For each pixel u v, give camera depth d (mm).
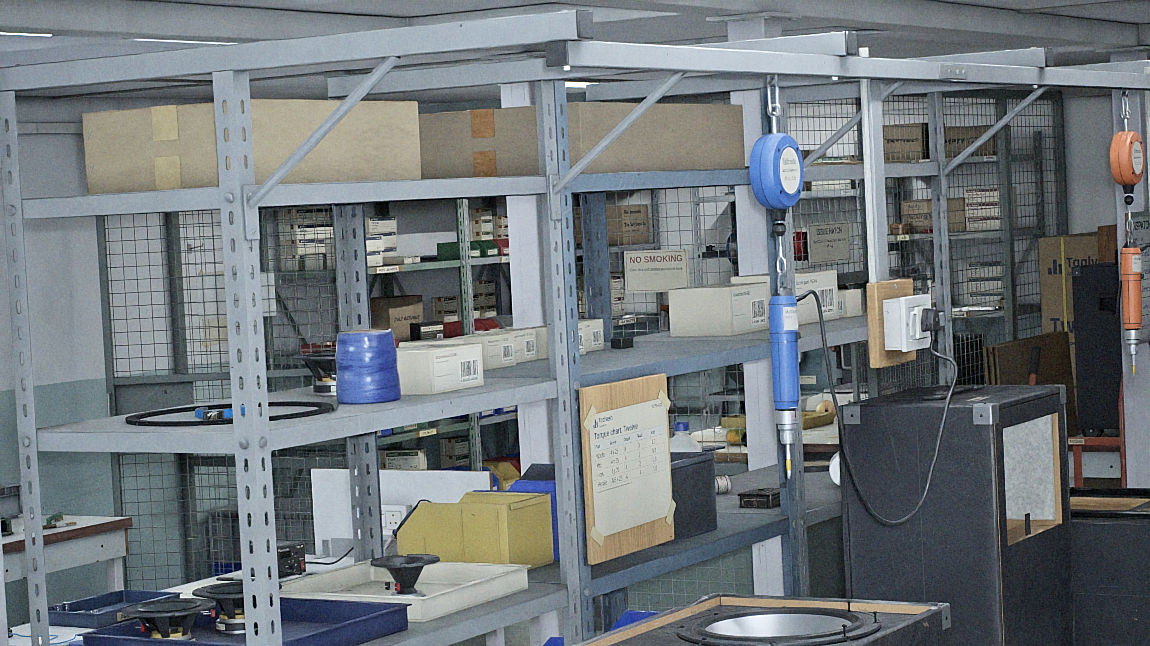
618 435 4150
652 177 4309
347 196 3522
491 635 6817
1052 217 11033
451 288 11435
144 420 3544
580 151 4136
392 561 3904
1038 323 11274
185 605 3656
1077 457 8657
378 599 3810
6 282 8908
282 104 3487
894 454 4550
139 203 3401
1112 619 4883
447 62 8198
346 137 3619
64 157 9184
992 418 4446
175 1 5442
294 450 10376
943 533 4510
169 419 3612
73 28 5164
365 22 6077
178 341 9687
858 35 7419
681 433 5040
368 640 3622
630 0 5153
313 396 3918
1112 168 4922
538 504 4283
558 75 3970
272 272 9201
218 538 9810
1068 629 4782
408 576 3861
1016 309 10878
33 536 7975
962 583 4498
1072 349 10381
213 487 9907
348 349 3710
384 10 5984
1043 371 9703
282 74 8476
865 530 4592
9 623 8892
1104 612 4891
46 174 9098
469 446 10782
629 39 7567
